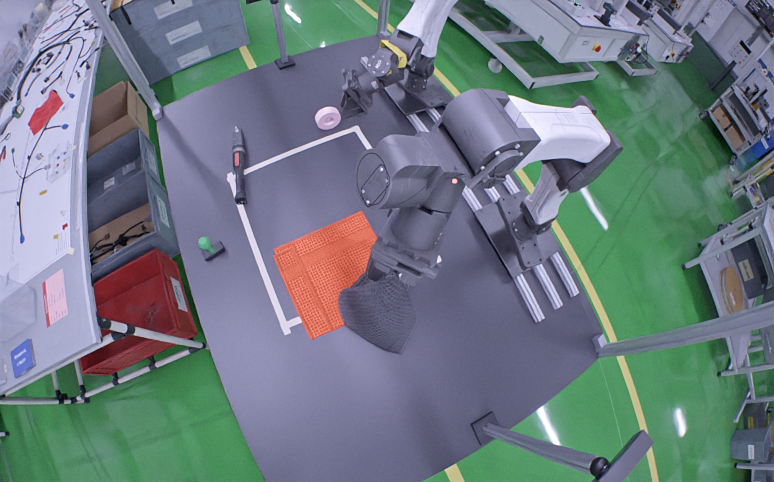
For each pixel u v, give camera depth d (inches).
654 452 49.21
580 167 14.05
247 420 25.14
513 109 10.10
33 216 29.58
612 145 11.53
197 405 56.67
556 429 54.00
